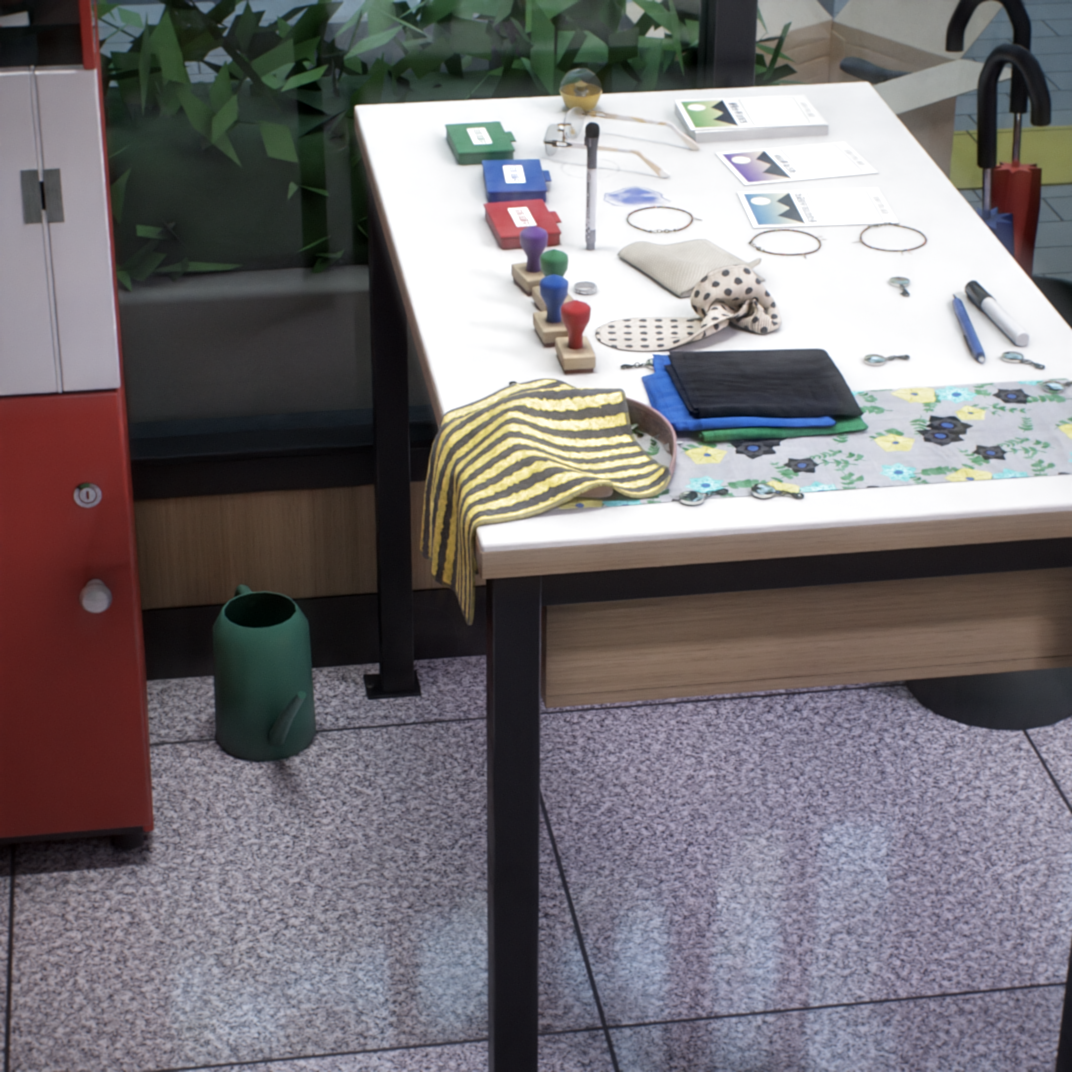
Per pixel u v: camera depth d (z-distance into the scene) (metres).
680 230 2.656
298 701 2.977
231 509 3.232
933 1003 2.767
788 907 2.914
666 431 2.216
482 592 3.342
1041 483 2.171
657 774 3.145
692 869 2.976
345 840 3.021
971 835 3.038
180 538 3.240
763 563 2.141
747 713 3.266
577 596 2.128
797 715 3.263
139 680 2.864
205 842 3.016
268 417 3.306
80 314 2.655
